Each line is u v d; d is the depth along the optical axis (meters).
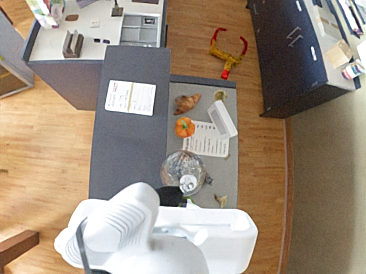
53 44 0.832
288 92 1.405
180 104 0.848
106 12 0.894
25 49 0.758
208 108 0.867
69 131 1.637
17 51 1.380
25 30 1.764
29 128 1.595
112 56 0.660
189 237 0.165
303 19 1.155
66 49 0.791
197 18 2.005
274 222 1.690
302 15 1.158
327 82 1.000
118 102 0.607
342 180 1.114
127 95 0.614
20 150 1.548
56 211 1.497
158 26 0.880
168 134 0.856
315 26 1.069
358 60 0.889
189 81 0.899
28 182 1.508
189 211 0.218
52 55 0.821
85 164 1.604
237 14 2.091
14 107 1.608
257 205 1.703
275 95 1.588
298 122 1.683
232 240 0.158
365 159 0.933
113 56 0.660
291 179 1.702
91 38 0.858
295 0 1.206
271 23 1.593
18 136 1.567
